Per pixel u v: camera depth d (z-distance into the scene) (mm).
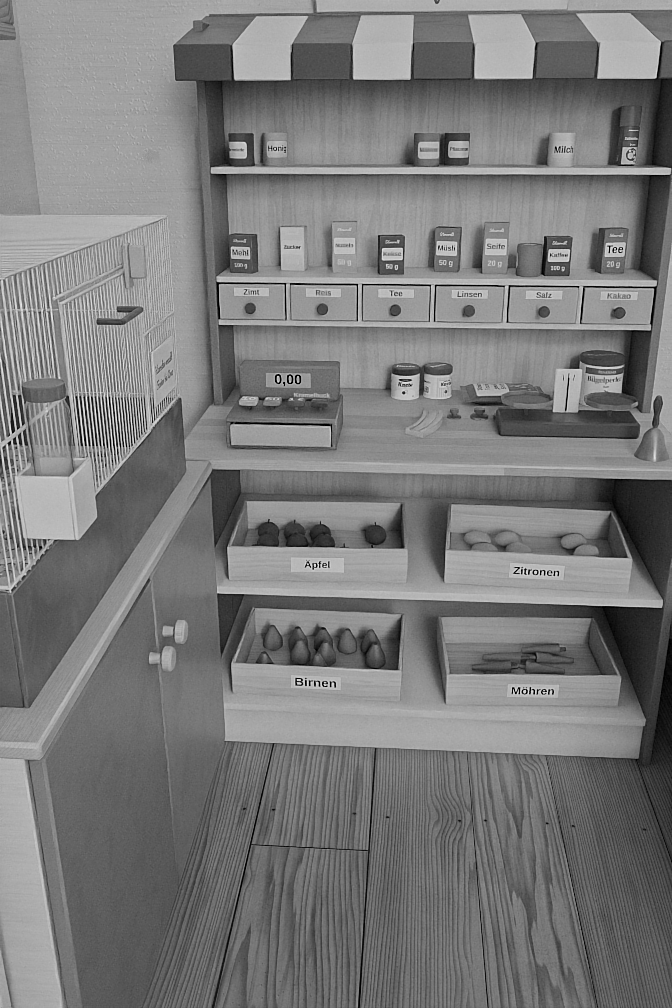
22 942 998
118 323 1098
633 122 1786
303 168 1778
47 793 922
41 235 1182
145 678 1256
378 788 1774
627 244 1937
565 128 1863
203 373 2142
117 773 1142
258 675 1871
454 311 1849
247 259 1890
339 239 1887
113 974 1147
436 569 1829
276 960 1409
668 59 1541
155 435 1386
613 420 1757
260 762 1846
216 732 1753
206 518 1615
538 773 1814
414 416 1887
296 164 1907
